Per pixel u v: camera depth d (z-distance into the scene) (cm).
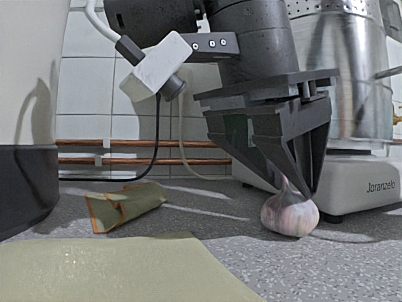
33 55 17.3
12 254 10.2
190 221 24.2
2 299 6.9
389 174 21.4
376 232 18.1
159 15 13.2
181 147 51.4
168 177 56.7
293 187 26.4
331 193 20.1
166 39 10.5
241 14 12.7
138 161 52.4
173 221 24.1
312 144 17.3
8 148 15.0
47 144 21.9
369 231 18.6
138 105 54.3
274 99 14.6
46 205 20.4
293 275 12.8
